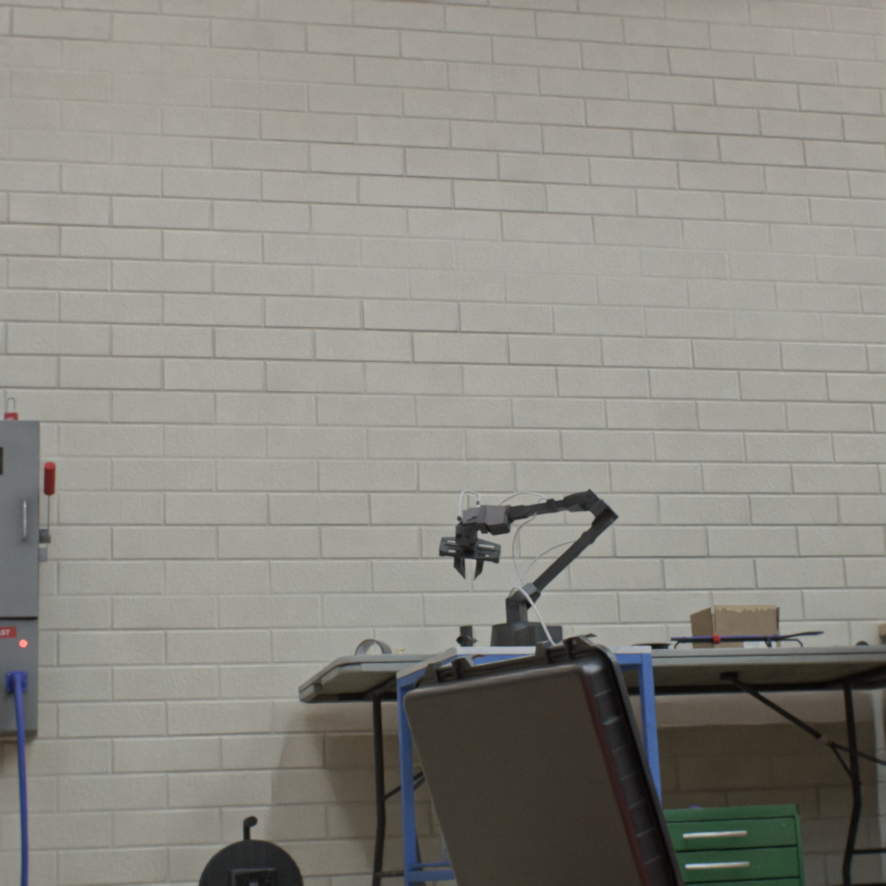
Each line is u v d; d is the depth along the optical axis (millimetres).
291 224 5615
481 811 2368
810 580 5736
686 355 5820
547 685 2231
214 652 5252
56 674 5134
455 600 5454
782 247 5993
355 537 5429
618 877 2209
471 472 5561
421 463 5530
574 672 2193
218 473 5378
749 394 5839
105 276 5440
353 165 5709
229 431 5416
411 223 5708
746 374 5854
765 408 5841
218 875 4675
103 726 5130
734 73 6108
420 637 5403
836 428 5883
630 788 2192
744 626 5281
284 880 4711
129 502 5297
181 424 5387
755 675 5273
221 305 5502
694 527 5687
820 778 5588
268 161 5647
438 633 5418
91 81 5575
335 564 5395
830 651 4827
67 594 5193
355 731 5292
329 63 5773
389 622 5392
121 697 5161
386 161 5738
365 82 5786
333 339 5559
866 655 4851
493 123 5856
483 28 5929
